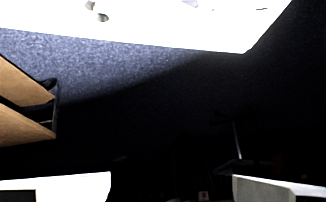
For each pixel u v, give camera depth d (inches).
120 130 126.45
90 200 6.47
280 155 166.78
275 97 106.77
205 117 119.37
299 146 154.52
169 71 86.92
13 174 175.53
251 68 88.39
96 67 82.89
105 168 179.93
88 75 86.33
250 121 125.92
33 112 105.81
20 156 147.87
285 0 20.88
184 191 128.93
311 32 75.58
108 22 21.53
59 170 176.14
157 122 121.08
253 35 23.92
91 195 6.50
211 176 146.33
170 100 103.88
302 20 71.35
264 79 94.75
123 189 223.83
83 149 145.55
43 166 166.24
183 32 22.98
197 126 127.71
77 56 77.93
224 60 83.65
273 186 5.14
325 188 4.77
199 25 22.40
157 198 226.98
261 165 104.68
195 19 21.80
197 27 22.58
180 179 131.12
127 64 82.41
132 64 82.55
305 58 85.70
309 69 91.19
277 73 91.98
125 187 234.31
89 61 80.18
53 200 5.13
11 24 21.37
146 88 95.17
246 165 103.05
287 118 125.08
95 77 87.50
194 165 136.38
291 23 71.94
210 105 109.54
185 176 143.21
